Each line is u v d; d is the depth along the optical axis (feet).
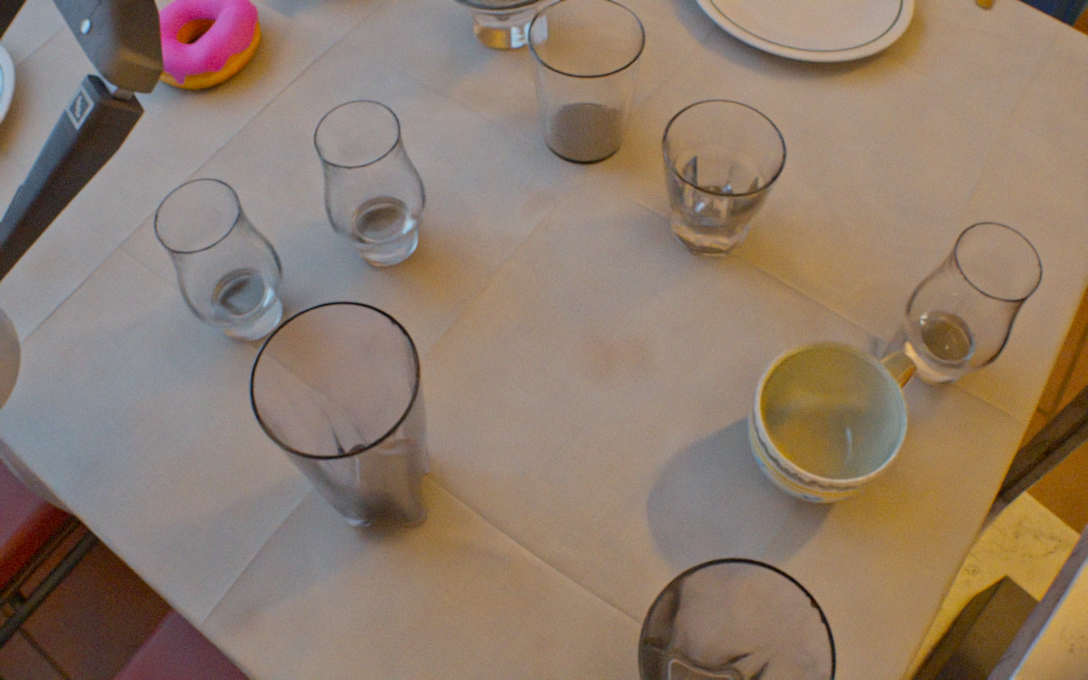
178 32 2.405
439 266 2.115
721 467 1.871
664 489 1.851
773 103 2.340
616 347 2.007
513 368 1.987
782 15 2.470
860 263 2.101
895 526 1.800
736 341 2.009
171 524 1.828
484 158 2.265
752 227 2.153
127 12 1.173
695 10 2.513
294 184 2.241
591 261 2.114
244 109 2.368
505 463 1.884
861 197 2.192
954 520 1.801
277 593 1.759
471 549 1.799
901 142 2.276
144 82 1.206
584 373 1.978
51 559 4.288
